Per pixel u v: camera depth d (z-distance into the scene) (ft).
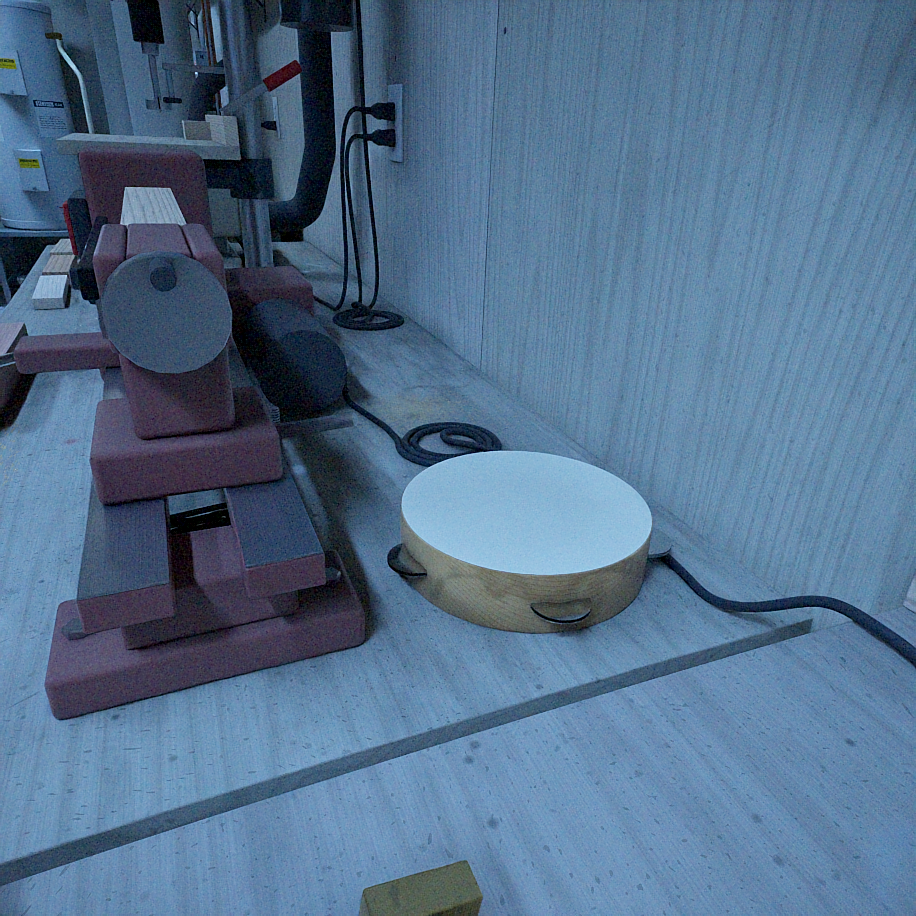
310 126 4.389
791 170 1.540
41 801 1.150
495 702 1.367
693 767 1.007
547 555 1.555
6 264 15.863
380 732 1.291
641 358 2.113
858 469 1.486
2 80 13.002
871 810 0.958
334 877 0.845
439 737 1.320
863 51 1.363
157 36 3.375
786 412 1.638
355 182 4.774
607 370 2.288
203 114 6.930
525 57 2.502
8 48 12.954
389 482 2.191
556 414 2.641
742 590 1.734
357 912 0.809
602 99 2.123
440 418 2.687
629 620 1.610
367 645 1.503
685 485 2.006
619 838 0.903
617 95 2.055
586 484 1.876
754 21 1.583
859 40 1.368
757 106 1.602
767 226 1.618
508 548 1.576
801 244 1.540
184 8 8.048
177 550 1.403
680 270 1.903
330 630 1.442
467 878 0.651
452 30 3.028
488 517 1.699
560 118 2.346
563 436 2.568
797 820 0.938
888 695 1.154
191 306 1.217
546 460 2.004
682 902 0.834
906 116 1.303
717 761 1.018
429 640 1.524
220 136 3.437
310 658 1.462
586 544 1.603
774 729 1.077
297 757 1.236
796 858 0.890
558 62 2.314
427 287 3.753
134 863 0.855
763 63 1.574
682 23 1.783
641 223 2.029
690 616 1.632
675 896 0.840
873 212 1.382
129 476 1.380
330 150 4.476
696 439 1.935
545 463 1.986
